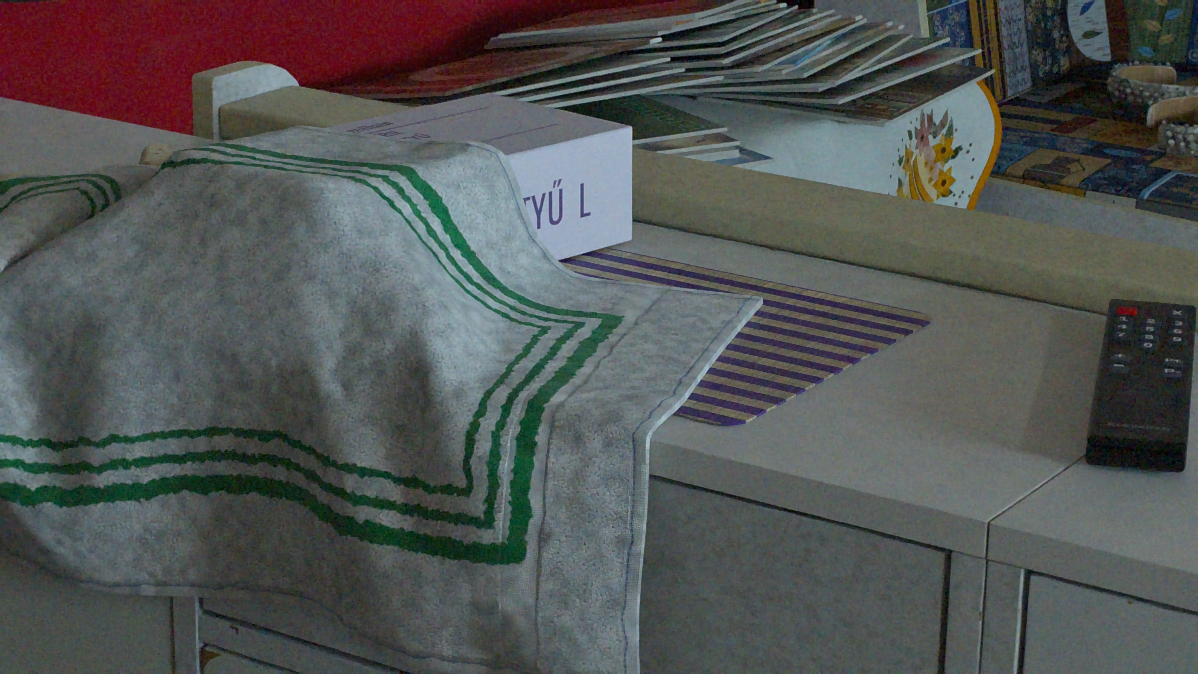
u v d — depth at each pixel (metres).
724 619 1.376
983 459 1.353
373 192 1.509
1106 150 3.265
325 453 1.460
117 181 1.707
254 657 1.556
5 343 1.589
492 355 1.460
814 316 1.549
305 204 1.491
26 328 1.579
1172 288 1.548
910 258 1.630
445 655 1.428
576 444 1.383
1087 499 1.307
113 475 1.547
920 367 1.478
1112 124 3.378
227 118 1.886
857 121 2.851
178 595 1.568
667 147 2.686
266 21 2.749
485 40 3.062
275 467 1.504
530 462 1.391
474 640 1.417
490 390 1.418
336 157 1.562
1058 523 1.279
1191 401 1.437
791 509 1.336
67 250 1.566
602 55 2.805
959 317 1.559
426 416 1.424
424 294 1.461
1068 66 3.556
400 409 1.442
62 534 1.571
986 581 1.289
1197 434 1.392
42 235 1.614
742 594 1.366
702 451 1.356
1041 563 1.270
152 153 1.825
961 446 1.369
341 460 1.452
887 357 1.492
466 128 1.645
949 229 1.646
